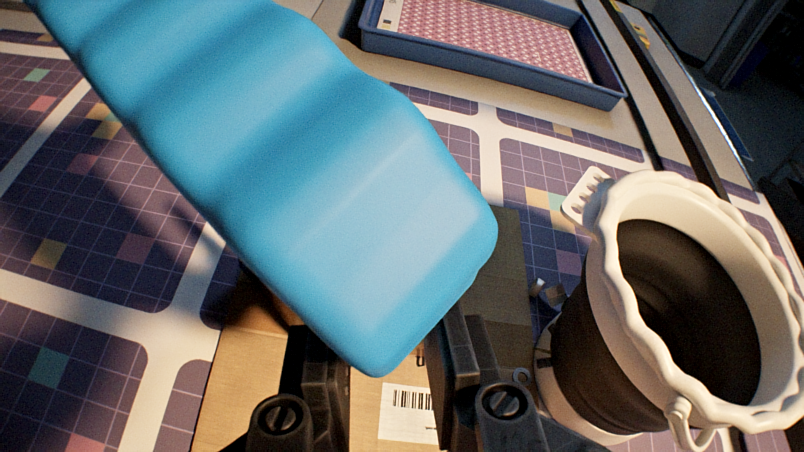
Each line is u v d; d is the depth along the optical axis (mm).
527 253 519
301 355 106
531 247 526
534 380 417
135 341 365
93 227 423
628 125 758
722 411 221
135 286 396
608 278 269
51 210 423
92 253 405
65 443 295
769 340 313
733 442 409
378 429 362
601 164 661
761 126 3163
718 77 3368
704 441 285
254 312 404
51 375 324
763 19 2849
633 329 248
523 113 699
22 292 360
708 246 377
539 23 942
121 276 399
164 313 388
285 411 87
